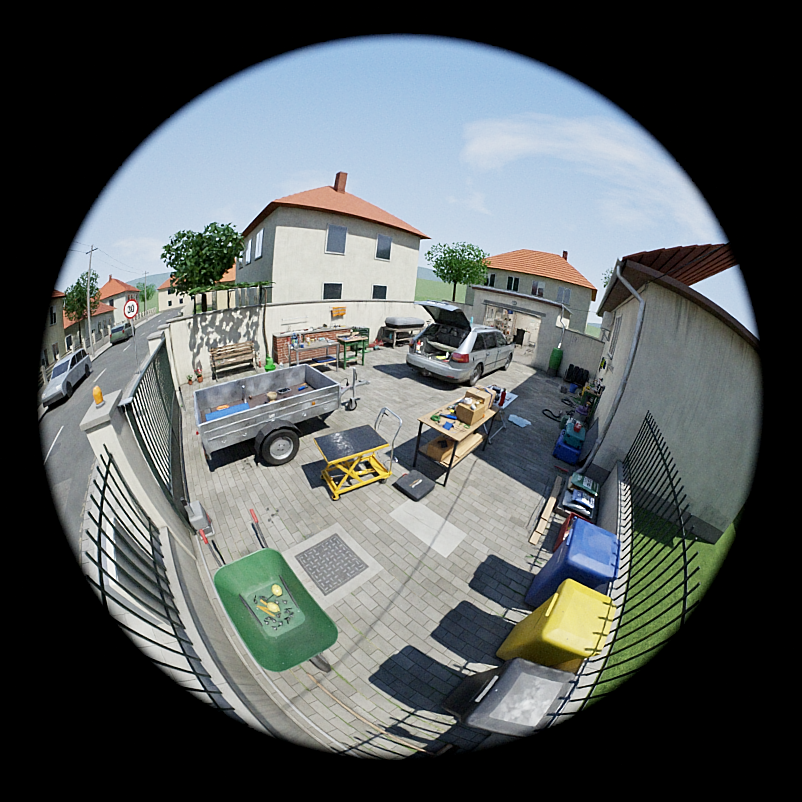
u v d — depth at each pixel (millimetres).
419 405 4945
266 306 5756
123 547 450
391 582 1723
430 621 1380
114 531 438
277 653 708
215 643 608
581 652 456
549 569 1377
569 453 3387
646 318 1889
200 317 4453
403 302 9578
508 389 6348
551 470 3276
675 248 1029
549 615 771
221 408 2966
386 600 1552
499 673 521
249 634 745
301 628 984
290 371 3915
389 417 4395
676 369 1676
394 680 858
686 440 1619
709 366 1186
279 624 970
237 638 871
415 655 1082
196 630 535
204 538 1244
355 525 2276
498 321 12642
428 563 1933
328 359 6031
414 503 2645
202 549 1511
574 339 7606
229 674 405
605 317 5302
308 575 1655
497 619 1346
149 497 1008
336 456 2327
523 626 1037
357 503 2558
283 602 1146
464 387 6110
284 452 2940
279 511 2251
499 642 1127
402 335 9383
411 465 3265
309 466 2996
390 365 7104
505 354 7355
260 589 1182
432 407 4920
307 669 833
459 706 445
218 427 2260
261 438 2584
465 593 1628
